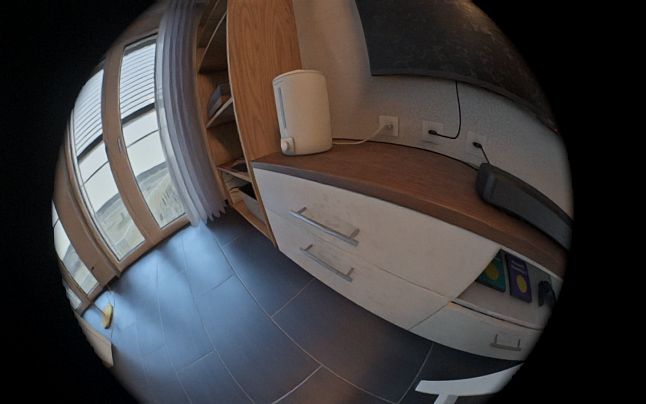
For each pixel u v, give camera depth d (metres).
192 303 0.509
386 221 0.237
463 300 0.174
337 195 0.290
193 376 0.187
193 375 0.192
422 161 0.314
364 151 0.415
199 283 0.623
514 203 0.080
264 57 0.397
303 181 0.341
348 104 0.557
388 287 0.307
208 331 0.402
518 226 0.071
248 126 0.503
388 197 0.212
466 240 0.139
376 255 0.290
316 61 0.505
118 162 0.447
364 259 0.323
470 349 0.132
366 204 0.252
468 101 0.217
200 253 0.827
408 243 0.222
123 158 0.478
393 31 0.194
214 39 0.312
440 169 0.263
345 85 0.509
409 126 0.438
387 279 0.298
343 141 0.608
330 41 0.393
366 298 0.400
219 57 0.525
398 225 0.223
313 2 0.234
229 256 0.801
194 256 0.802
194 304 0.507
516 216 0.081
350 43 0.357
